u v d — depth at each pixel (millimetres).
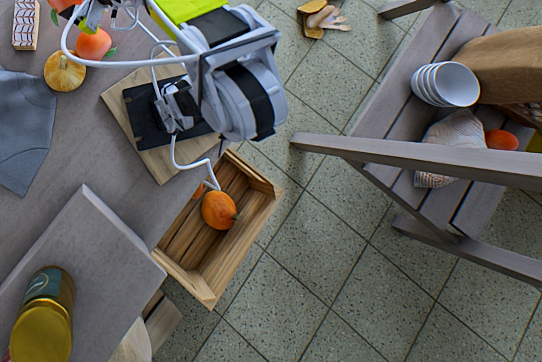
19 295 483
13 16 735
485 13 1531
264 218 1056
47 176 653
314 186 1348
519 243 1296
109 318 475
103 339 469
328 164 1368
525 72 963
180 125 523
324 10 1466
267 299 1250
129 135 662
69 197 643
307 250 1290
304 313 1238
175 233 1222
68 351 375
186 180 651
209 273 1106
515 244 1295
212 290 1037
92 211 510
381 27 1515
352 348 1211
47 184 649
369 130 1153
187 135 653
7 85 670
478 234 1072
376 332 1224
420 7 1355
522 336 1220
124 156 662
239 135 328
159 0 399
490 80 1050
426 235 1178
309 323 1231
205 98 347
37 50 716
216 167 1267
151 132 655
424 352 1208
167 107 528
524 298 1250
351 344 1214
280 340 1218
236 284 1262
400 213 1323
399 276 1268
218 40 324
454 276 1268
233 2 1545
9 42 720
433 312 1239
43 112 678
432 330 1225
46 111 675
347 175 1358
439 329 1226
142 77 691
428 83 1093
